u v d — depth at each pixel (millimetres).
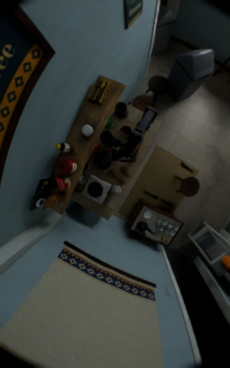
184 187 1524
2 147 349
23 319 341
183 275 2077
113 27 435
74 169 724
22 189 581
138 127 640
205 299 1653
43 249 830
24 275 570
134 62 978
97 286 761
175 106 1673
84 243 1132
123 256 1217
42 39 229
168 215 1501
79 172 763
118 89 658
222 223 1832
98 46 471
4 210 503
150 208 1472
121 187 1232
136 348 394
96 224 1551
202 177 1778
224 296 1032
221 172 1720
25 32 177
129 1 318
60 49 324
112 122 1047
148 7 466
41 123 488
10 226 593
